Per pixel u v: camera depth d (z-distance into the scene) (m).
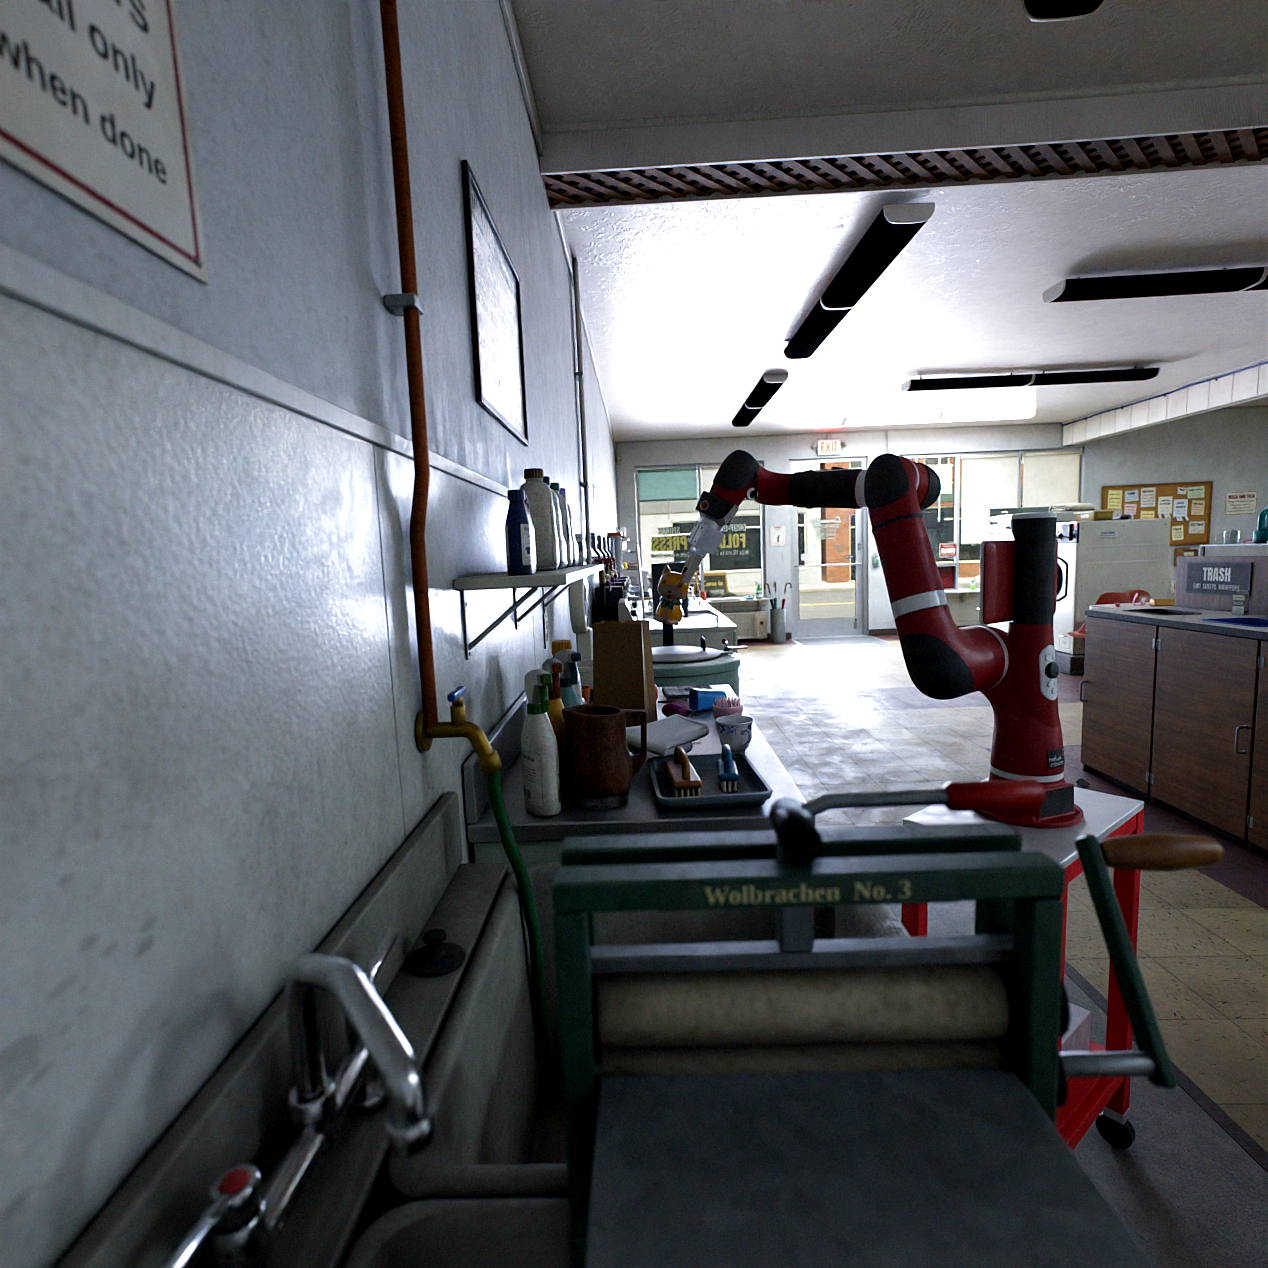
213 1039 0.528
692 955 0.514
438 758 1.129
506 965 0.946
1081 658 6.987
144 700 0.470
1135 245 4.056
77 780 0.412
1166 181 3.337
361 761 0.825
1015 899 0.489
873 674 7.552
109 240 0.454
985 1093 0.469
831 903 0.470
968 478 10.432
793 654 9.210
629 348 5.718
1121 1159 1.566
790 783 1.417
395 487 0.976
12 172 0.386
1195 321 5.585
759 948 0.519
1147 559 6.900
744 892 0.471
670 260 4.009
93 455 0.433
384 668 0.910
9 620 0.372
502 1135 0.846
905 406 8.612
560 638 2.830
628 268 4.099
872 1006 0.498
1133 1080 1.789
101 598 0.436
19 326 0.385
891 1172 0.413
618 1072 0.514
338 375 0.799
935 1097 0.468
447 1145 0.656
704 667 3.321
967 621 10.637
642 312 4.867
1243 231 3.942
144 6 0.493
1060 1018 0.492
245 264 0.613
